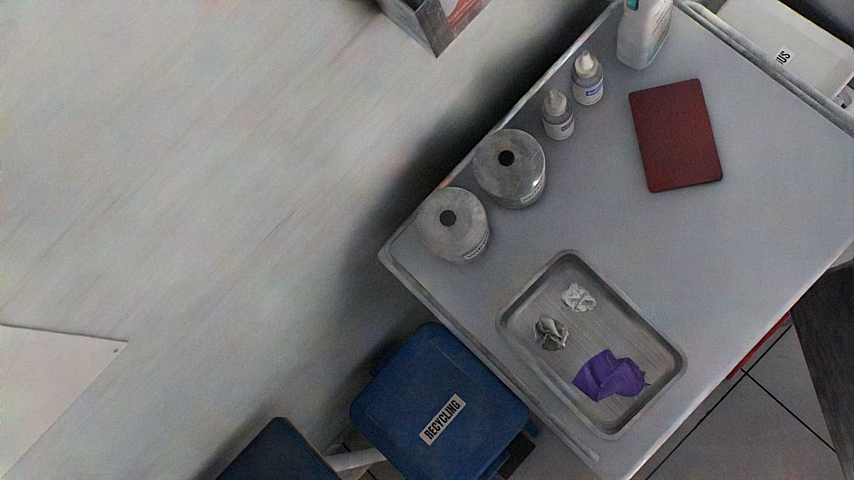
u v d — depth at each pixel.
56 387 0.840
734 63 1.141
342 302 1.334
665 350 1.077
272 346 1.236
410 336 1.680
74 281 0.742
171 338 0.967
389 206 1.191
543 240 1.144
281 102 0.788
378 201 1.146
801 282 1.066
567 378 1.096
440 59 0.979
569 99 1.178
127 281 0.808
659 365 1.077
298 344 1.318
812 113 1.107
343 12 0.760
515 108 1.154
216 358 1.109
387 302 1.525
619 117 1.158
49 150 0.604
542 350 1.110
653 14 1.029
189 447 1.276
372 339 1.627
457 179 1.187
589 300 1.100
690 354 1.076
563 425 1.056
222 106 0.723
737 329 1.070
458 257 1.081
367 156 1.017
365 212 1.139
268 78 0.745
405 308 1.648
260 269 1.016
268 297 1.095
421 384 1.640
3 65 0.521
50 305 0.740
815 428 1.863
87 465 1.041
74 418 0.926
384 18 0.821
